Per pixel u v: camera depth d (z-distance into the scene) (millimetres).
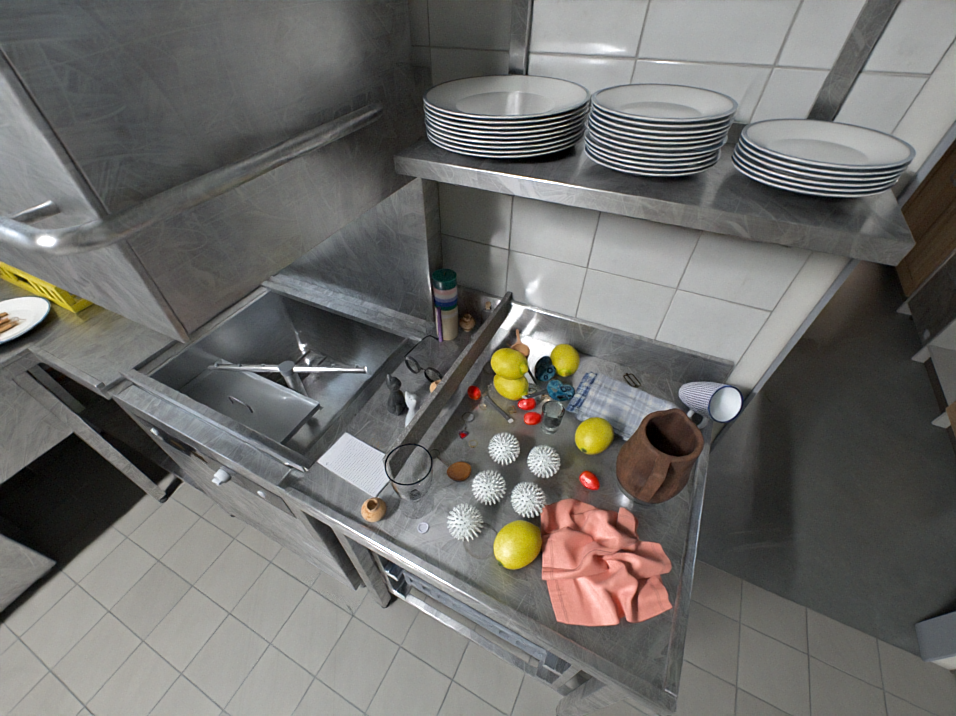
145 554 1649
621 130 542
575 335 1109
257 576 1579
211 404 1211
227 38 485
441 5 775
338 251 1249
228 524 1726
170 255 508
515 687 1324
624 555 734
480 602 700
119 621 1485
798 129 589
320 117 638
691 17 632
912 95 580
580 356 1129
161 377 1170
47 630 1471
